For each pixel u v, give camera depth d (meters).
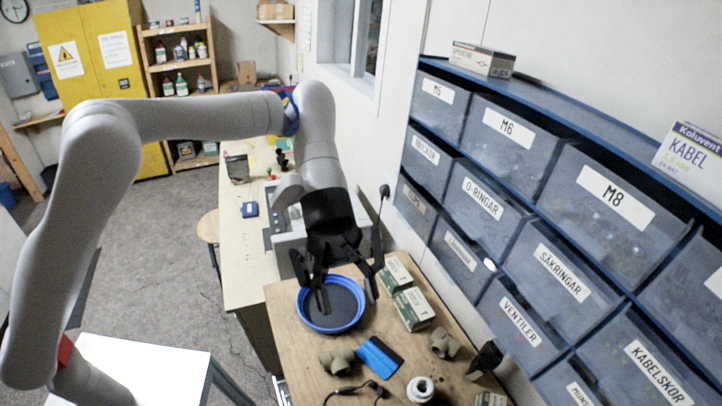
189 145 2.745
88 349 0.527
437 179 0.497
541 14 0.348
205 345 1.409
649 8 0.212
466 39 0.509
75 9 1.375
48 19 1.301
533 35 0.374
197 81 2.599
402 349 0.649
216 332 1.487
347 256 0.379
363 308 0.697
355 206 1.020
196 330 1.471
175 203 2.369
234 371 1.325
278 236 0.860
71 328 1.254
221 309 1.615
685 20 0.182
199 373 0.562
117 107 0.244
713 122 0.187
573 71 0.334
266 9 1.671
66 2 1.392
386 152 0.947
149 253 1.865
